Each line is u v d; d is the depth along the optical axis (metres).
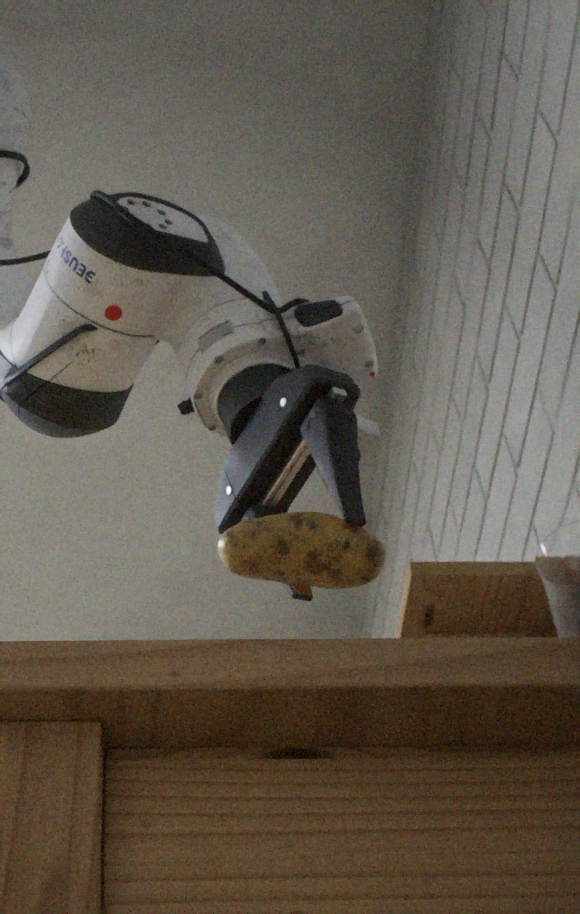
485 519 2.009
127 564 3.229
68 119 2.399
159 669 0.742
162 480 3.031
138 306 0.917
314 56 2.273
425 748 0.755
